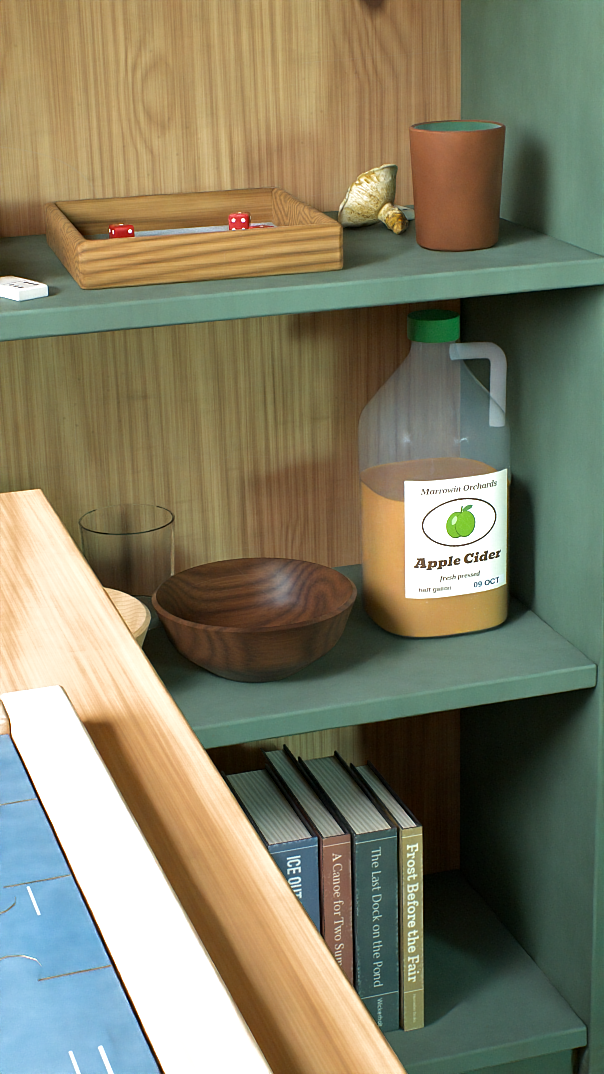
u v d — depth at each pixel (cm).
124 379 157.9
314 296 130.1
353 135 157.4
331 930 153.0
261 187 156.4
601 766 149.2
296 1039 46.8
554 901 161.1
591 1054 157.9
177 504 162.8
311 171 157.3
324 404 164.1
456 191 137.9
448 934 171.7
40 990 47.2
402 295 132.1
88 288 129.8
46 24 147.1
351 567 168.8
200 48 151.3
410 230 148.9
